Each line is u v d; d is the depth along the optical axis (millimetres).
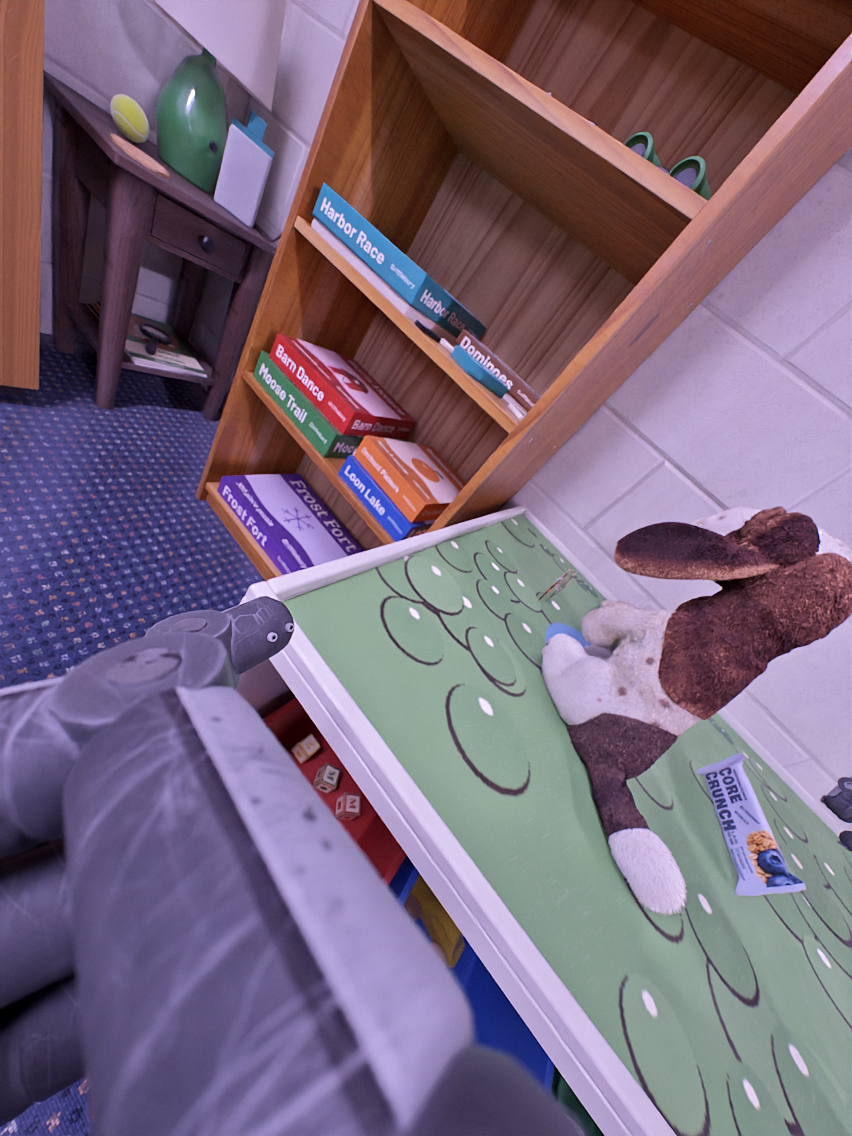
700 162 403
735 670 295
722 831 413
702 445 657
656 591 746
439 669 328
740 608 294
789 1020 299
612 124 610
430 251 811
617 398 707
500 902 210
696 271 467
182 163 833
